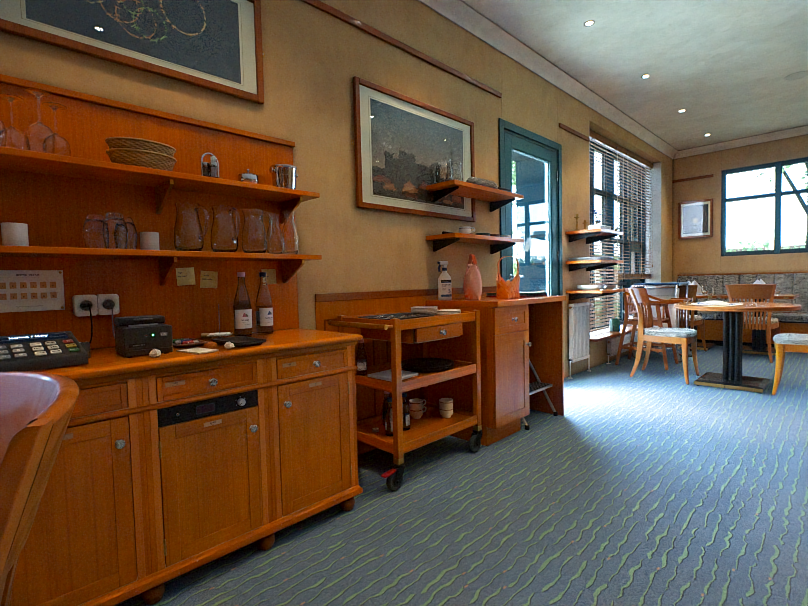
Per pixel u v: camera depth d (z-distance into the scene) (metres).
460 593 1.465
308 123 2.386
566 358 4.606
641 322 4.484
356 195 2.613
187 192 1.944
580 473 2.341
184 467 1.494
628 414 3.321
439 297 3.024
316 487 1.867
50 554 1.246
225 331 2.073
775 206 6.331
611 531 1.801
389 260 2.821
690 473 2.309
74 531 1.283
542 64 4.035
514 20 3.391
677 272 7.212
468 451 2.678
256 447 1.670
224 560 1.671
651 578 1.515
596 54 3.939
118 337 1.538
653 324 4.934
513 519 1.908
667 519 1.879
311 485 1.849
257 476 1.675
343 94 2.546
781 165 6.291
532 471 2.379
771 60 4.128
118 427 1.353
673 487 2.162
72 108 1.654
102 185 1.724
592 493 2.121
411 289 2.966
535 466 2.441
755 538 1.730
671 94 4.849
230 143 2.075
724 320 4.108
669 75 4.387
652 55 3.981
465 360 2.839
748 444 2.682
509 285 2.947
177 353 1.545
